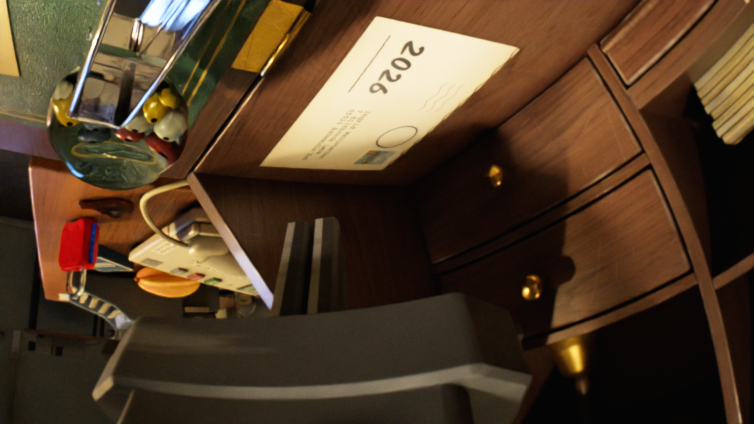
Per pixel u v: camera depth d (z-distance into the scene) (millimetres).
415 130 275
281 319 92
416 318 78
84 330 2263
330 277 115
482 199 280
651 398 156
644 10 183
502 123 288
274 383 73
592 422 157
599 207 187
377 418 59
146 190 364
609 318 148
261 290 264
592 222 188
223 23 188
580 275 181
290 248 138
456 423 51
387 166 320
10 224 2561
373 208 334
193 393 76
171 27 109
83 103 141
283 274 124
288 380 73
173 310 627
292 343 83
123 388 81
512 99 261
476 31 202
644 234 150
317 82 225
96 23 111
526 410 215
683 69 154
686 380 132
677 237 129
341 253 138
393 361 69
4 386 1797
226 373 79
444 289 283
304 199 318
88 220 415
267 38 197
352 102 239
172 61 99
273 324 91
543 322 191
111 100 146
